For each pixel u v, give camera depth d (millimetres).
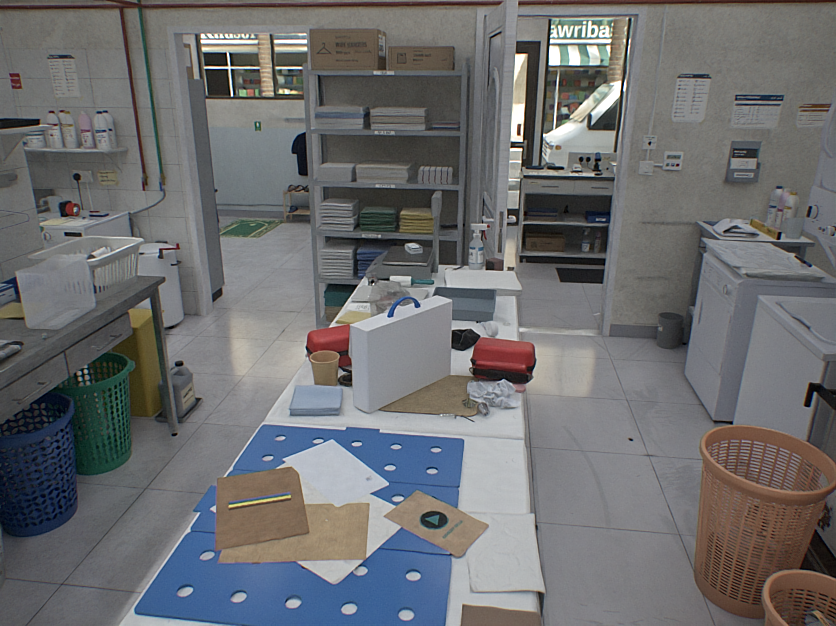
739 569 2185
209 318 5035
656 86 4090
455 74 3868
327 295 4530
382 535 1388
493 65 3833
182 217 4836
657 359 4339
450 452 1702
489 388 1974
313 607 1200
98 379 3209
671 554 2551
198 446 3282
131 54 4466
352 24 4215
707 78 4054
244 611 1190
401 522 1426
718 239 3870
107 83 4558
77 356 2533
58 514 2663
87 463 3112
